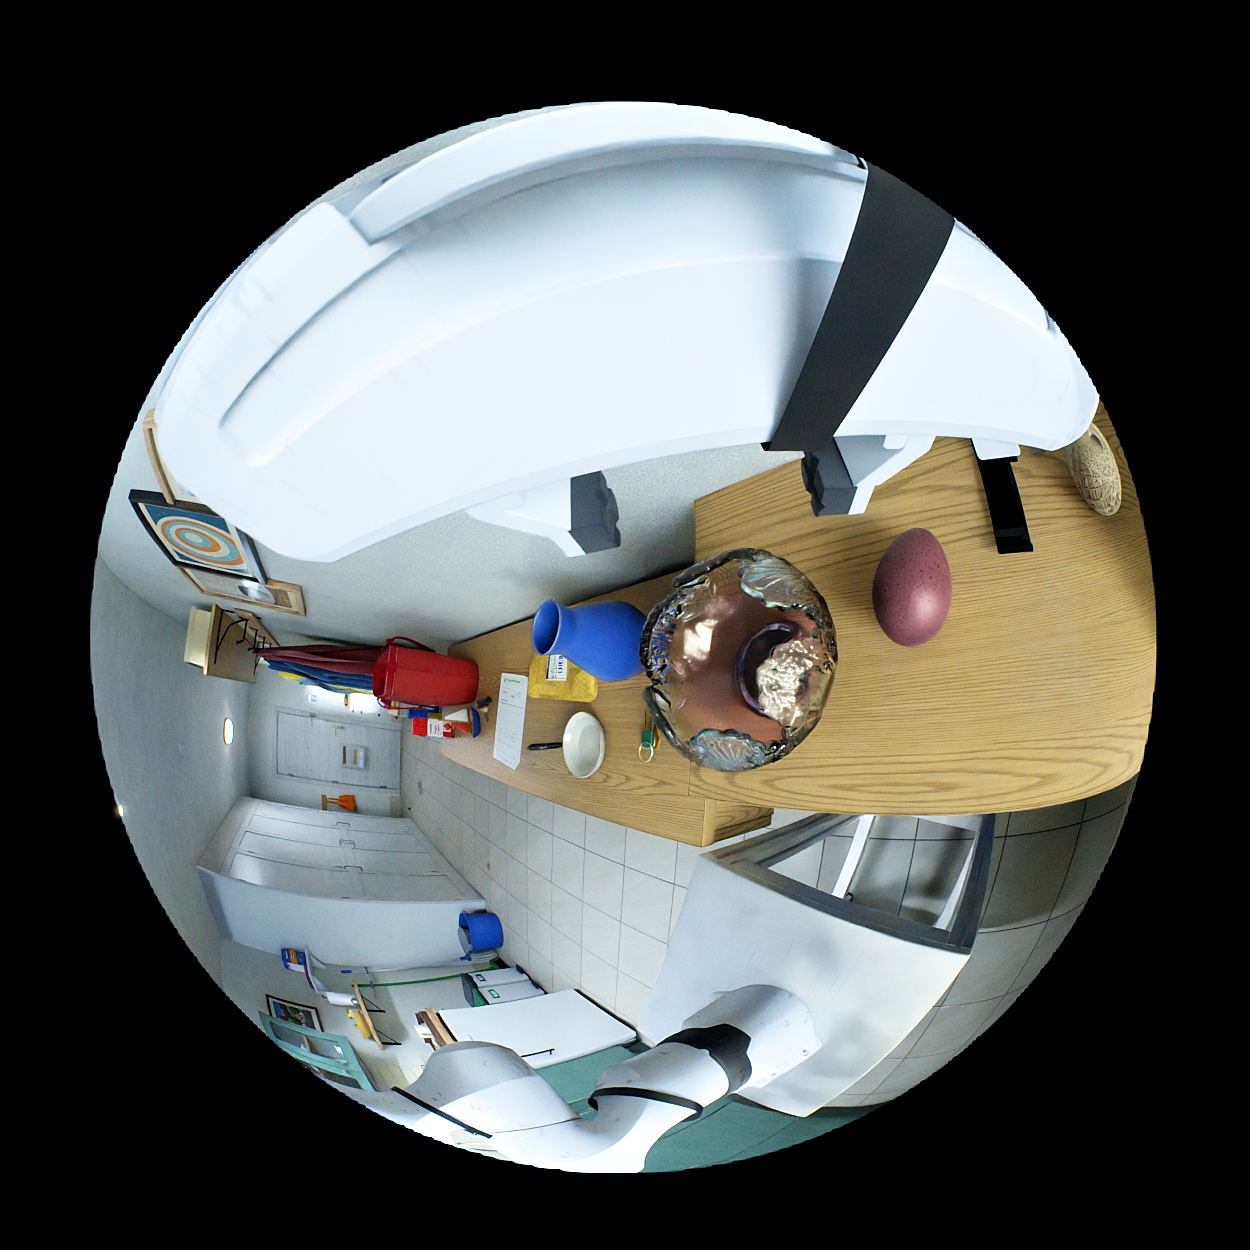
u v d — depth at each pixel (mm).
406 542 579
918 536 216
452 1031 1124
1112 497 77
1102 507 96
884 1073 454
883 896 875
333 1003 1231
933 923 708
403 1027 1405
